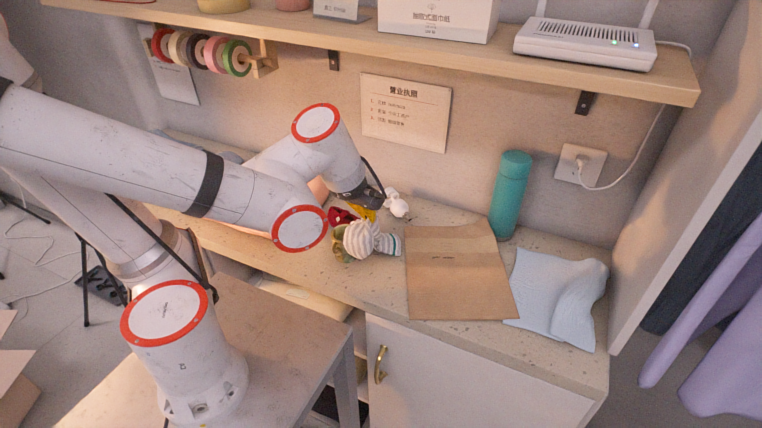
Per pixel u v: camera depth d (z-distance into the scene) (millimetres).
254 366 737
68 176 387
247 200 492
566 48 578
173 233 652
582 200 909
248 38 1042
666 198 664
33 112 355
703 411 663
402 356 900
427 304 820
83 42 1338
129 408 677
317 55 984
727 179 490
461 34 660
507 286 850
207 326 583
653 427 1242
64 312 1900
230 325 805
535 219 990
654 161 796
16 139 349
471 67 624
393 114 982
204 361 597
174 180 435
